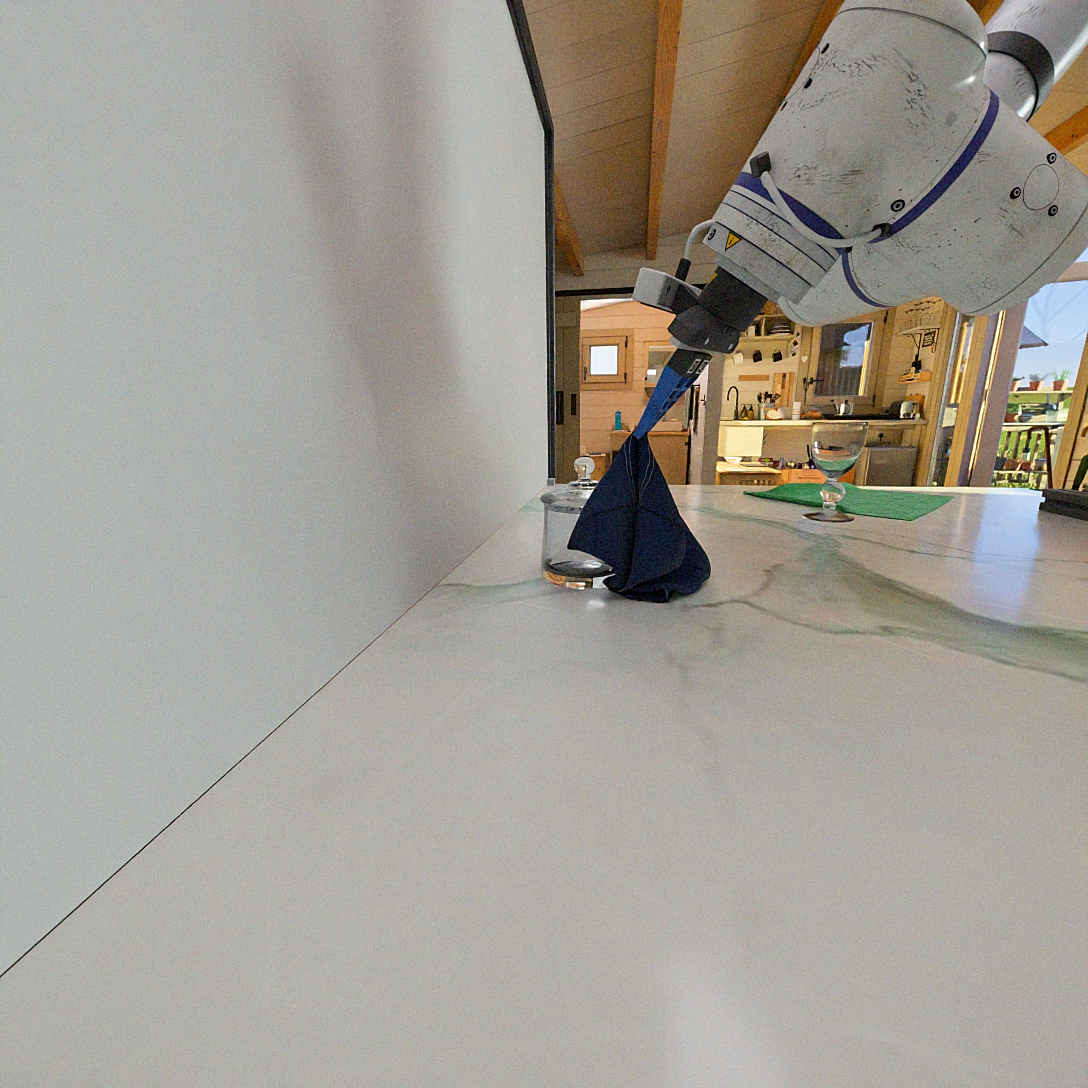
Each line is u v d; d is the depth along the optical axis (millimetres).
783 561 637
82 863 194
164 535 225
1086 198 347
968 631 429
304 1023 156
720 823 230
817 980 166
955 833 224
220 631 259
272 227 288
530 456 1098
